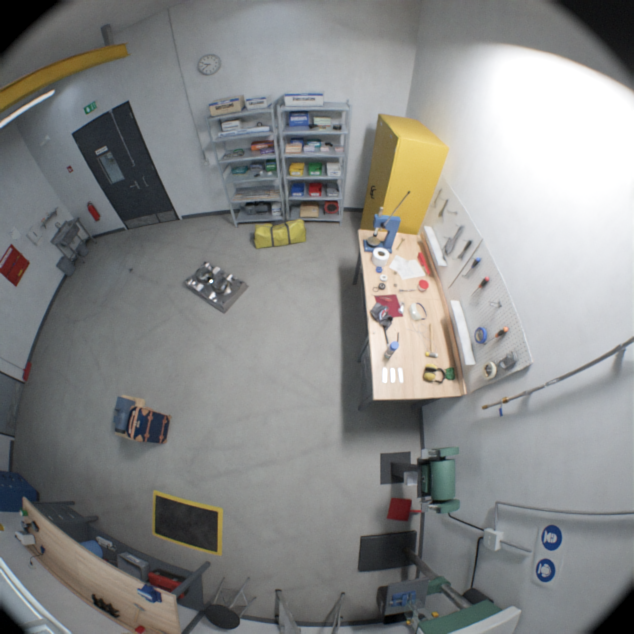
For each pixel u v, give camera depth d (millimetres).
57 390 2481
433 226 2053
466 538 1089
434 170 1758
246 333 2895
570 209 571
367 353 2175
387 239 2146
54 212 2885
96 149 2307
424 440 2170
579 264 587
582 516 342
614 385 396
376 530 1847
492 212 1184
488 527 928
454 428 1652
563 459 585
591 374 529
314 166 3100
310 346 2801
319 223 3817
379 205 2385
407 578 1526
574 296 638
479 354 1405
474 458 1309
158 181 3225
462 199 1513
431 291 2051
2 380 1922
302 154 2658
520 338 1008
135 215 3822
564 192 576
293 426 2388
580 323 608
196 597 1269
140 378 2625
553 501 547
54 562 688
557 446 646
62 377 2588
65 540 894
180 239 3792
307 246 3557
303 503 2017
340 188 3439
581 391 573
